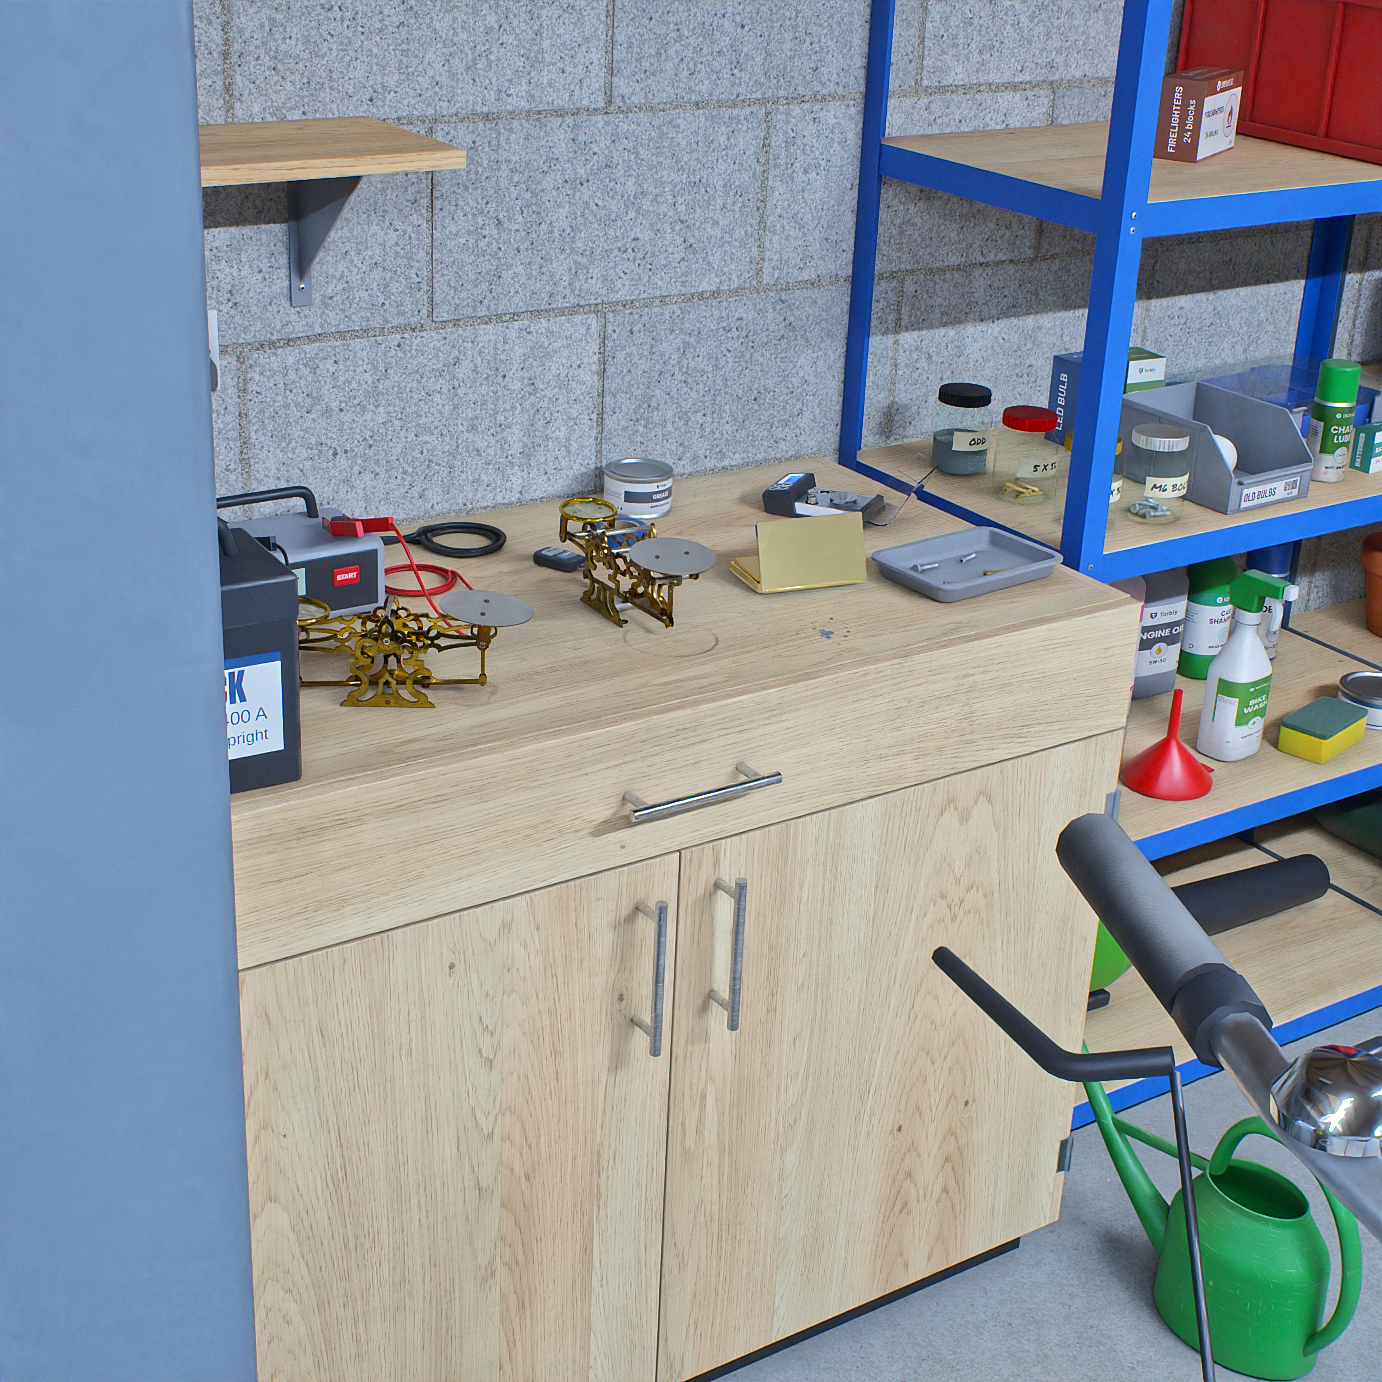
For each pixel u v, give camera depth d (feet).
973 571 7.802
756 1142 7.501
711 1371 8.112
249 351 7.465
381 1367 6.877
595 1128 7.034
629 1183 7.217
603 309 8.219
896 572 7.645
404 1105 6.542
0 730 0.442
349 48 7.270
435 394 7.928
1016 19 8.832
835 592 7.583
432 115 7.536
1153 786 9.162
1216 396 9.097
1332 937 10.660
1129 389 9.294
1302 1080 2.515
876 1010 7.609
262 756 5.936
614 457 8.480
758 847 6.996
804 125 8.434
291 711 5.931
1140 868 3.025
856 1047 7.620
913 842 7.405
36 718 0.446
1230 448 8.810
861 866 7.302
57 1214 0.492
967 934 7.741
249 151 6.645
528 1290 7.128
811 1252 7.886
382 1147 6.552
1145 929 2.911
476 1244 6.919
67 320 0.420
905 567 7.805
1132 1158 8.786
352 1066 6.375
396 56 7.375
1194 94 8.269
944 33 8.650
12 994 0.466
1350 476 9.108
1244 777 9.399
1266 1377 8.247
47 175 0.408
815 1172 7.737
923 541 7.873
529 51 7.648
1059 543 8.163
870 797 7.227
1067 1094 8.425
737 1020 7.020
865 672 6.986
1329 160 8.561
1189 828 8.980
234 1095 0.509
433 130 7.548
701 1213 7.472
